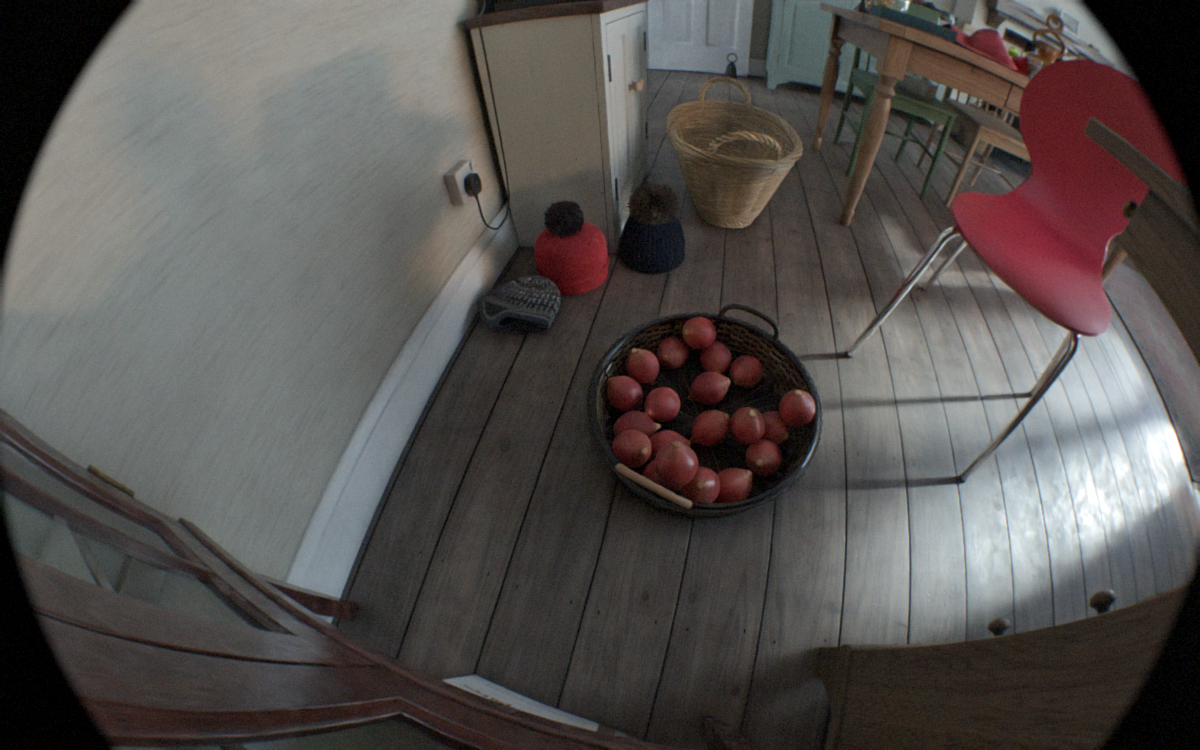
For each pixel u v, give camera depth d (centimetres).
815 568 66.4
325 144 49.5
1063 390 81.5
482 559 71.7
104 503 20.1
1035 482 67.8
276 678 13.6
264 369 49.2
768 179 103.2
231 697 9.3
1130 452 64.6
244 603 22.9
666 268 112.6
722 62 251.1
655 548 71.6
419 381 88.8
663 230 105.0
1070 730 9.8
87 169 16.0
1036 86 43.5
